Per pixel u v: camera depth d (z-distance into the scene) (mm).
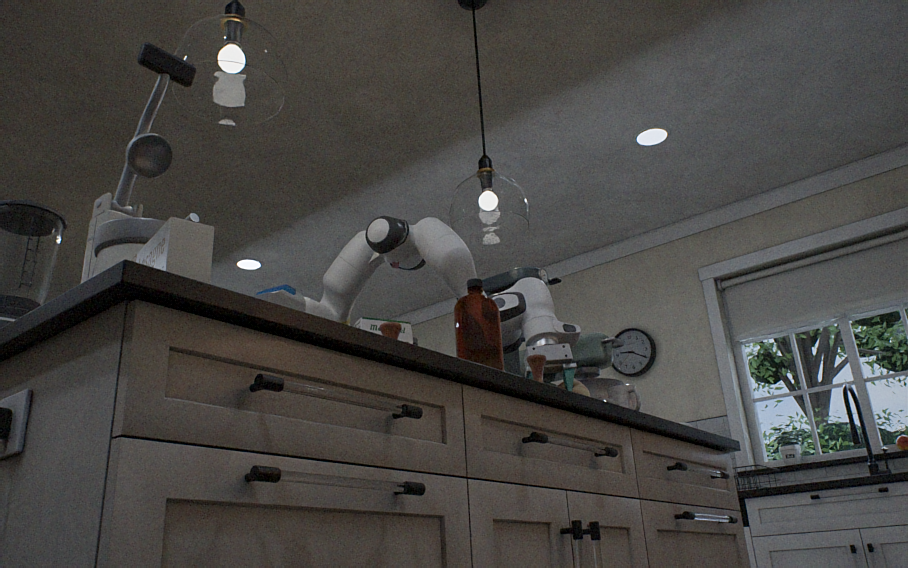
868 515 3178
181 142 3673
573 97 3474
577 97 3475
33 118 3443
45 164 3802
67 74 3170
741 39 3151
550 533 1423
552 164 4016
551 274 5287
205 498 900
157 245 1040
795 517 3360
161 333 917
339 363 1127
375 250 2032
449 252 1953
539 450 1478
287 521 987
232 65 1789
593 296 5044
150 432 871
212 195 4164
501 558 1297
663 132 3765
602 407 1658
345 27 2982
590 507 1548
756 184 4319
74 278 5125
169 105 3397
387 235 2001
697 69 3323
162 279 912
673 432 1905
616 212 4568
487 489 1310
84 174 3905
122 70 3162
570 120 3644
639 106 3562
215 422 939
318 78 3267
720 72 3350
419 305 5895
